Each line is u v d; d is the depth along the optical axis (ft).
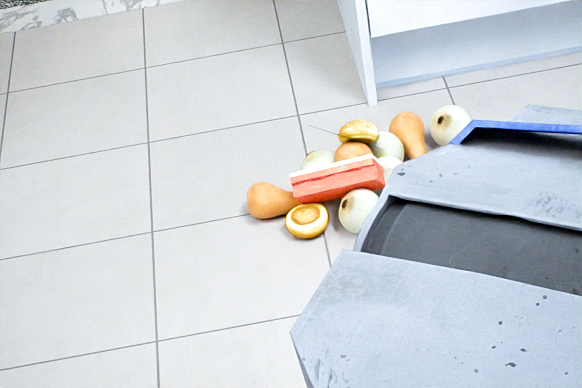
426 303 1.153
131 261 7.836
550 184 1.249
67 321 7.477
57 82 9.657
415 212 1.256
